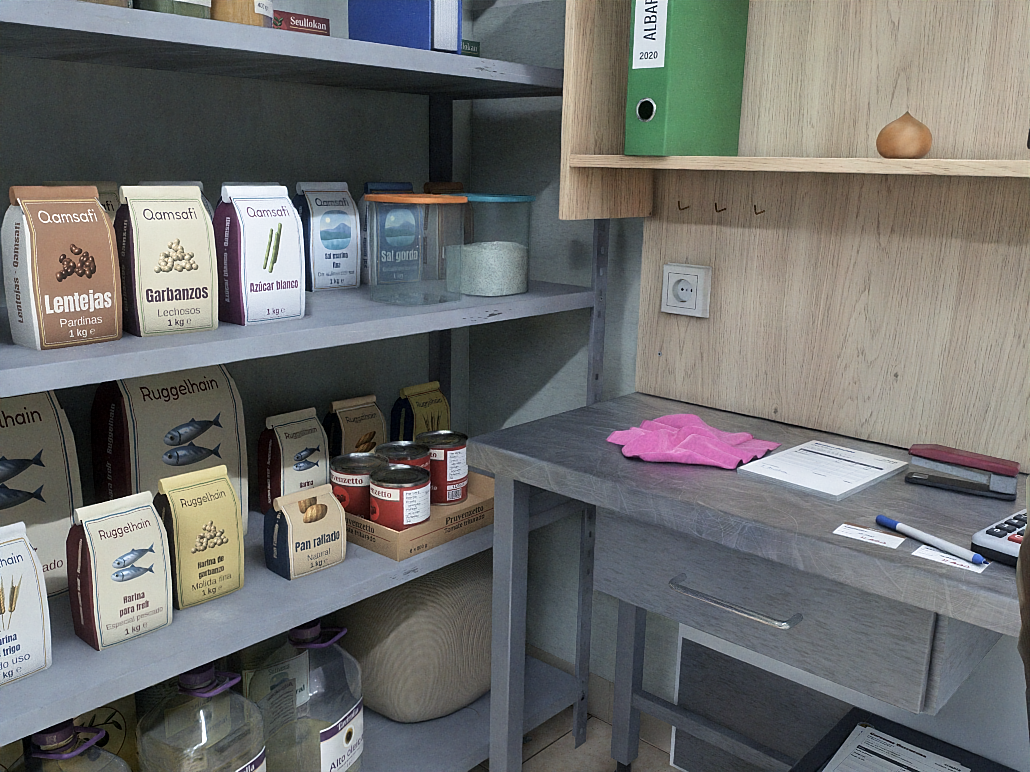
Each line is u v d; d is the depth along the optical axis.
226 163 1.634
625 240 1.828
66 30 1.058
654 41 1.299
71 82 1.421
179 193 1.208
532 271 2.000
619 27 1.486
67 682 1.140
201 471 1.345
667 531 1.228
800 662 1.127
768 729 1.724
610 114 1.508
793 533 1.077
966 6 1.262
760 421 1.551
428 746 1.727
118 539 1.206
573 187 1.470
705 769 1.836
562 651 2.119
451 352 2.127
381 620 1.736
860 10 1.355
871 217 1.391
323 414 1.887
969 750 1.482
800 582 1.110
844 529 1.088
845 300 1.437
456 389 2.160
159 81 1.521
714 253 1.575
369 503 1.585
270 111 1.680
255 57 1.293
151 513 1.249
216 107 1.602
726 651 1.760
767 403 1.553
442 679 1.757
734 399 1.594
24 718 1.076
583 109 1.456
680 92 1.324
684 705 1.845
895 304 1.388
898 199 1.361
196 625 1.286
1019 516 1.071
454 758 1.694
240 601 1.358
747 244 1.532
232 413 1.527
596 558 1.317
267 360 1.766
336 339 1.315
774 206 1.490
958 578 0.965
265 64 1.385
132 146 1.507
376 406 1.808
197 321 1.225
